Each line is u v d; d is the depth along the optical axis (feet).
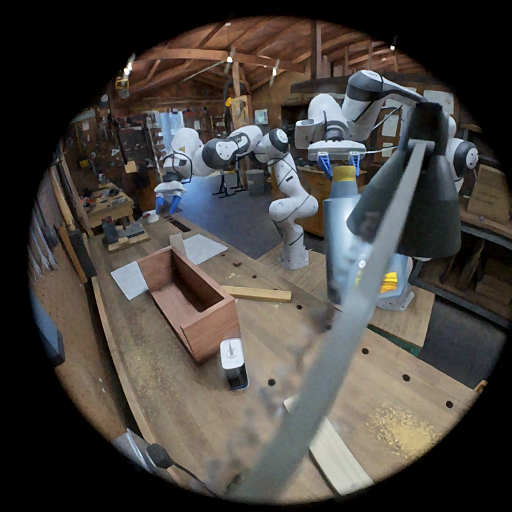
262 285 2.682
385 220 0.305
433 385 1.540
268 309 2.339
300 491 1.043
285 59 15.594
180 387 1.633
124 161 17.605
